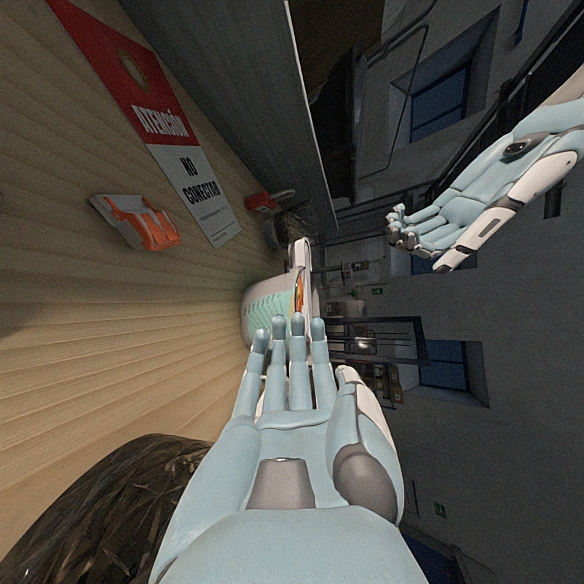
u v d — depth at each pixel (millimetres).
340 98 1569
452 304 4457
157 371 144
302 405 114
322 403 114
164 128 166
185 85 189
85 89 126
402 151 4723
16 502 96
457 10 4355
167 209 161
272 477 50
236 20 156
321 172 310
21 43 110
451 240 180
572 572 4203
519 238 4014
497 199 156
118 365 123
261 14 154
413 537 5065
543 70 2133
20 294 95
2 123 99
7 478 94
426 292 4642
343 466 52
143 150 149
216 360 201
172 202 166
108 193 126
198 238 189
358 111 1508
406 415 5002
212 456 62
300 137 245
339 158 1636
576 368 3873
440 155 4439
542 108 165
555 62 2044
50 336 101
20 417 95
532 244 3957
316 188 352
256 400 112
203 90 193
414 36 4618
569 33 1984
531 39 3980
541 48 2132
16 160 100
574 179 3778
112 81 138
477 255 4247
